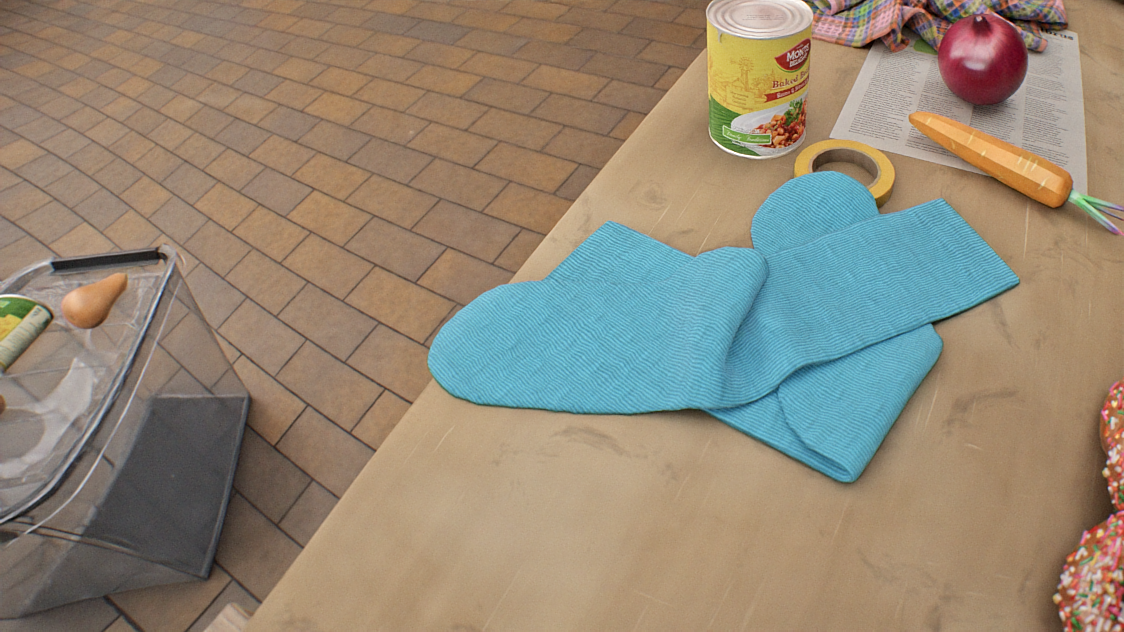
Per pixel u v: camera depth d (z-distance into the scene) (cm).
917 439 35.1
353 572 28.5
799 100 51.9
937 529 30.8
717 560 30.3
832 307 41.2
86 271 93.1
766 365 37.9
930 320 40.5
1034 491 31.7
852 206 47.6
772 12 50.8
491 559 30.0
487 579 29.1
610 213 49.5
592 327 40.8
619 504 32.8
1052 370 37.7
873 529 31.2
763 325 39.5
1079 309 41.1
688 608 28.3
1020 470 32.8
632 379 38.1
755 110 51.1
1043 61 64.9
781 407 36.7
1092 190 50.0
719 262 41.8
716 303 39.0
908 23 67.7
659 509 32.6
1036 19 68.5
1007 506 31.3
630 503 32.8
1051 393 36.4
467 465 34.3
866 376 37.3
